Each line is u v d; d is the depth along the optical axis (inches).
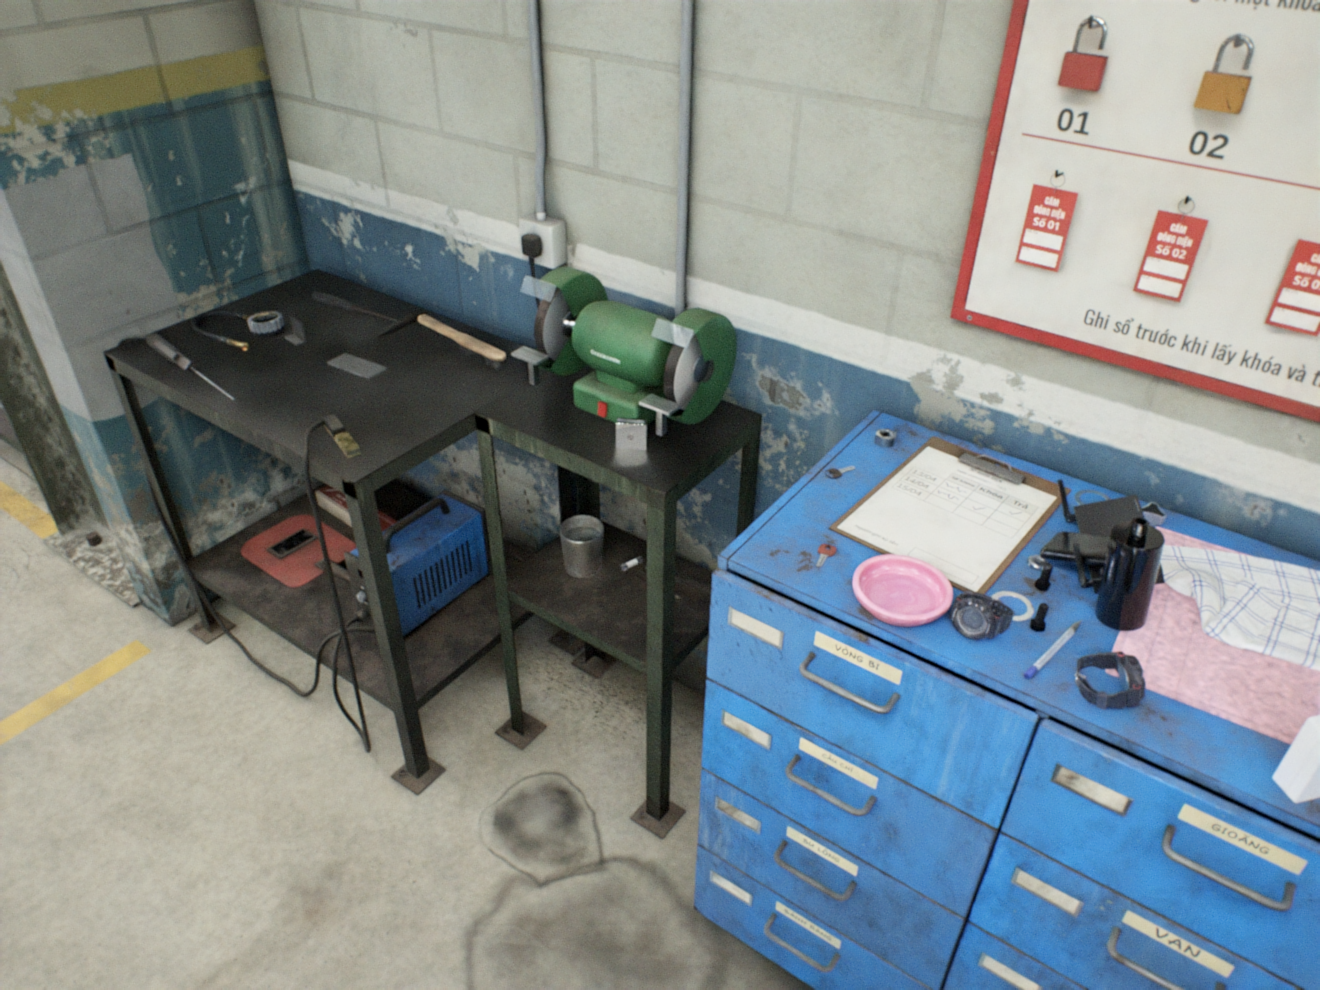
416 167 79.86
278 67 84.18
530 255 73.00
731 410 68.40
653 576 64.86
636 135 65.42
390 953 70.66
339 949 70.83
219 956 70.23
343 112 81.95
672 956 70.81
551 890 74.97
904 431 62.00
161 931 71.69
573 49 65.08
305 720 88.34
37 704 89.31
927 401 61.99
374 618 72.83
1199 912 43.03
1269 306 47.38
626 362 63.35
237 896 74.10
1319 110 42.51
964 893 51.88
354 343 81.00
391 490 102.93
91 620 98.51
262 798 81.40
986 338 57.56
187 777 83.00
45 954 70.07
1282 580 50.23
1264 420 50.55
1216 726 42.43
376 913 73.18
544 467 89.03
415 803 81.26
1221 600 48.53
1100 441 56.43
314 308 86.40
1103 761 42.20
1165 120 46.22
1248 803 39.71
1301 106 42.83
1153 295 49.69
